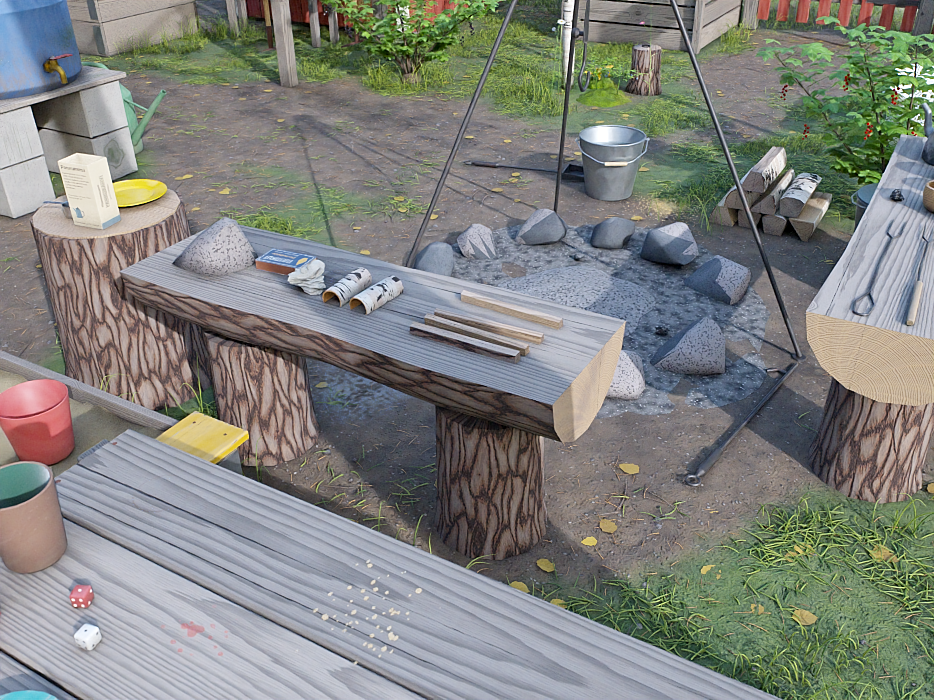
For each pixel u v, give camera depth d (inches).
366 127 167.00
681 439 82.86
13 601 33.91
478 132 163.79
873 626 63.81
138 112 178.37
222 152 155.98
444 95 185.62
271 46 192.99
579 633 32.15
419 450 82.29
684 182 139.89
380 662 31.20
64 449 67.35
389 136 162.47
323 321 66.29
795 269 112.99
